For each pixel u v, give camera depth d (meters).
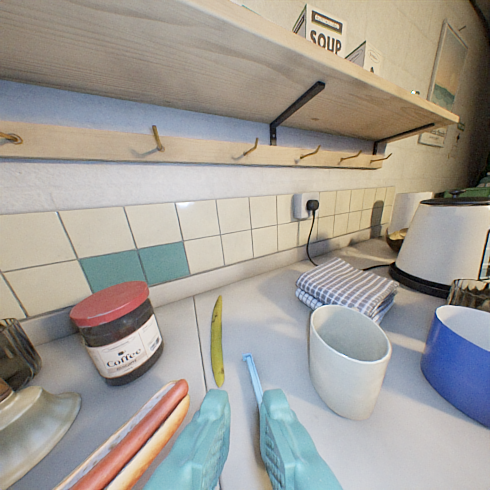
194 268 0.405
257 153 0.401
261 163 0.412
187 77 0.240
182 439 0.073
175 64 0.217
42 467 0.151
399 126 0.499
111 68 0.215
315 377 0.186
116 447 0.138
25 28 0.162
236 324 0.307
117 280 0.334
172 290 0.384
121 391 0.209
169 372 0.228
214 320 0.315
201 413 0.086
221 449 0.079
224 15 0.166
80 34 0.171
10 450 0.148
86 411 0.191
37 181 0.257
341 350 0.225
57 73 0.216
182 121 0.329
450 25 0.677
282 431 0.076
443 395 0.176
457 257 0.314
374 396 0.153
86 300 0.208
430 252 0.342
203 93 0.278
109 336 0.190
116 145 0.277
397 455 0.143
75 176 0.276
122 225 0.316
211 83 0.256
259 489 0.131
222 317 0.328
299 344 0.256
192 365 0.236
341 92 0.306
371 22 0.496
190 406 0.188
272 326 0.295
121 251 0.328
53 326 0.297
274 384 0.204
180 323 0.321
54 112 0.249
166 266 0.373
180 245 0.376
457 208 0.305
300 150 0.459
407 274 0.386
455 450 0.143
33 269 0.273
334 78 0.267
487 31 0.881
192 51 0.200
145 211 0.328
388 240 0.568
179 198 0.359
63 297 0.300
